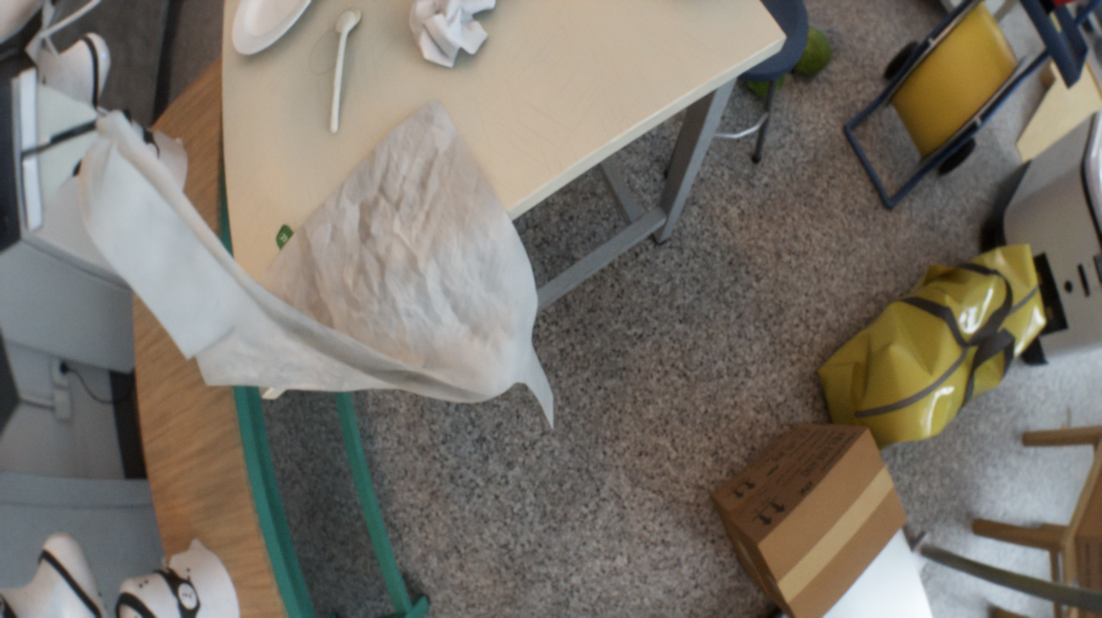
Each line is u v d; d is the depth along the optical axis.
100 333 0.776
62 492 0.343
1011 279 0.802
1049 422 0.974
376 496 1.006
